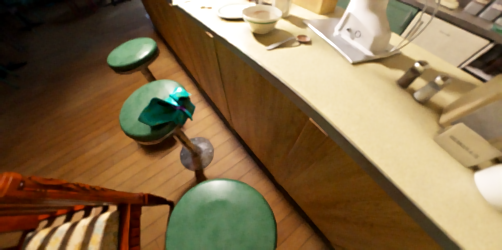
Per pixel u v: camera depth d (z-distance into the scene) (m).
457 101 0.300
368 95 0.353
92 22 2.689
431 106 0.344
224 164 1.172
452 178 0.242
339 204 0.468
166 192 1.036
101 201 0.453
